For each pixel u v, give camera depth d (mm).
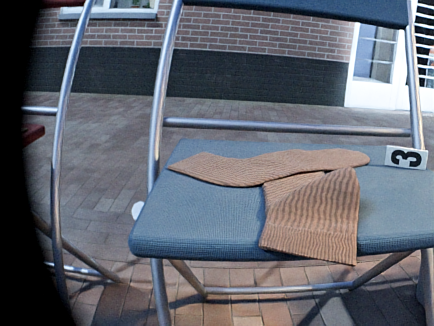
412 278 965
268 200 299
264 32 3382
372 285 900
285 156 421
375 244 281
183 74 3056
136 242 187
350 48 3864
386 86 4195
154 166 397
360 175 427
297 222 270
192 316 592
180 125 443
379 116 3694
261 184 343
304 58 3651
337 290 848
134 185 1092
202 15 3017
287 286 743
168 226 217
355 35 3880
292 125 530
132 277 621
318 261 965
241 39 3282
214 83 3244
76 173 985
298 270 899
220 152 412
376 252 283
